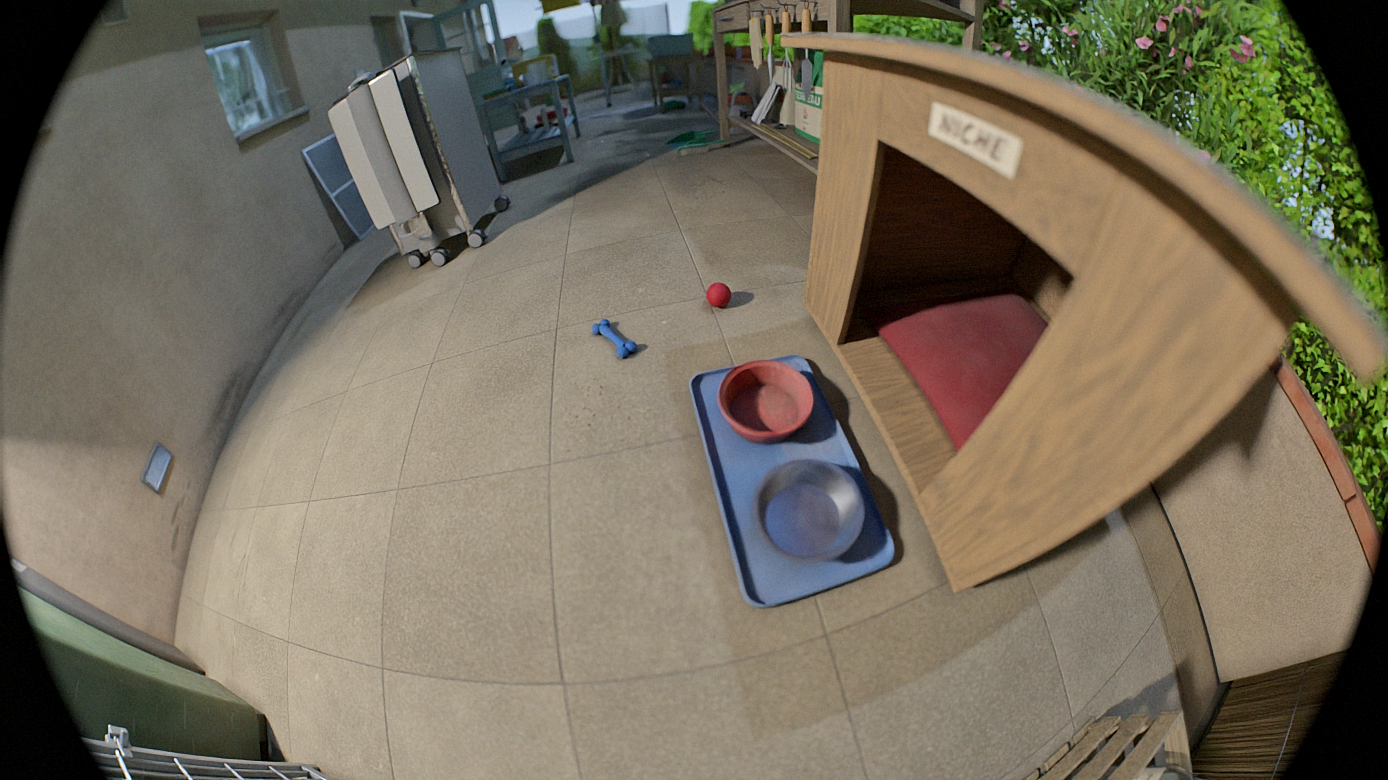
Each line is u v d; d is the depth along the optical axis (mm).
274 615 408
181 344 541
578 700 414
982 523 366
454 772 301
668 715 399
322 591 481
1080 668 286
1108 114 83
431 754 314
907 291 832
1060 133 154
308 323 1270
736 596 511
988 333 637
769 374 730
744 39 3120
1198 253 70
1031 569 441
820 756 335
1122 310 154
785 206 1293
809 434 673
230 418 857
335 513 611
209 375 730
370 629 450
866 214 506
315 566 517
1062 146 159
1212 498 233
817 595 497
